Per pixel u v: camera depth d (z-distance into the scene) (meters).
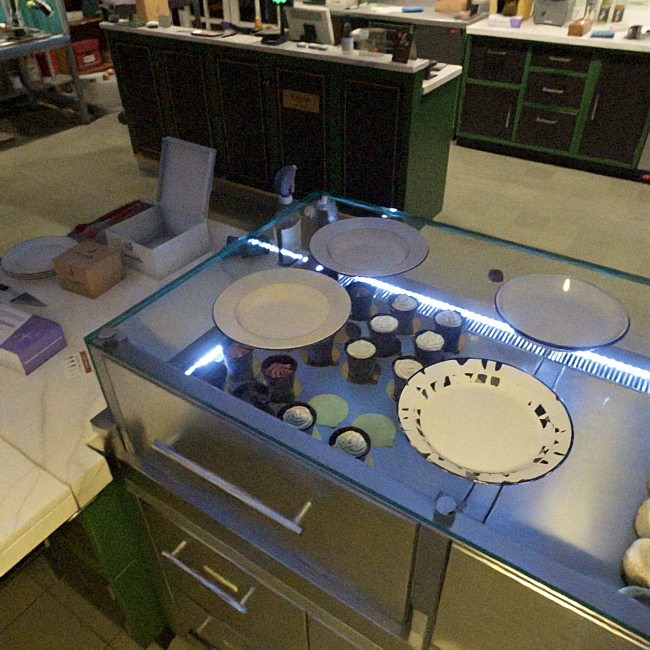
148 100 4.115
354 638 0.952
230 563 1.094
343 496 0.777
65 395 1.230
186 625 1.515
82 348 1.355
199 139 4.027
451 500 0.712
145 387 0.951
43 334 1.294
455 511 0.702
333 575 0.918
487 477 0.721
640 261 3.357
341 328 0.938
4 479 1.057
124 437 1.128
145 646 1.586
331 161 3.493
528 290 1.068
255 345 0.902
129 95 4.201
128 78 4.114
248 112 3.653
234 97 3.654
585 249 3.476
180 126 4.067
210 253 1.697
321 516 0.841
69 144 5.058
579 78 4.068
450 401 0.855
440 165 3.622
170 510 1.133
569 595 0.624
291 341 0.917
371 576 0.849
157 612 1.580
